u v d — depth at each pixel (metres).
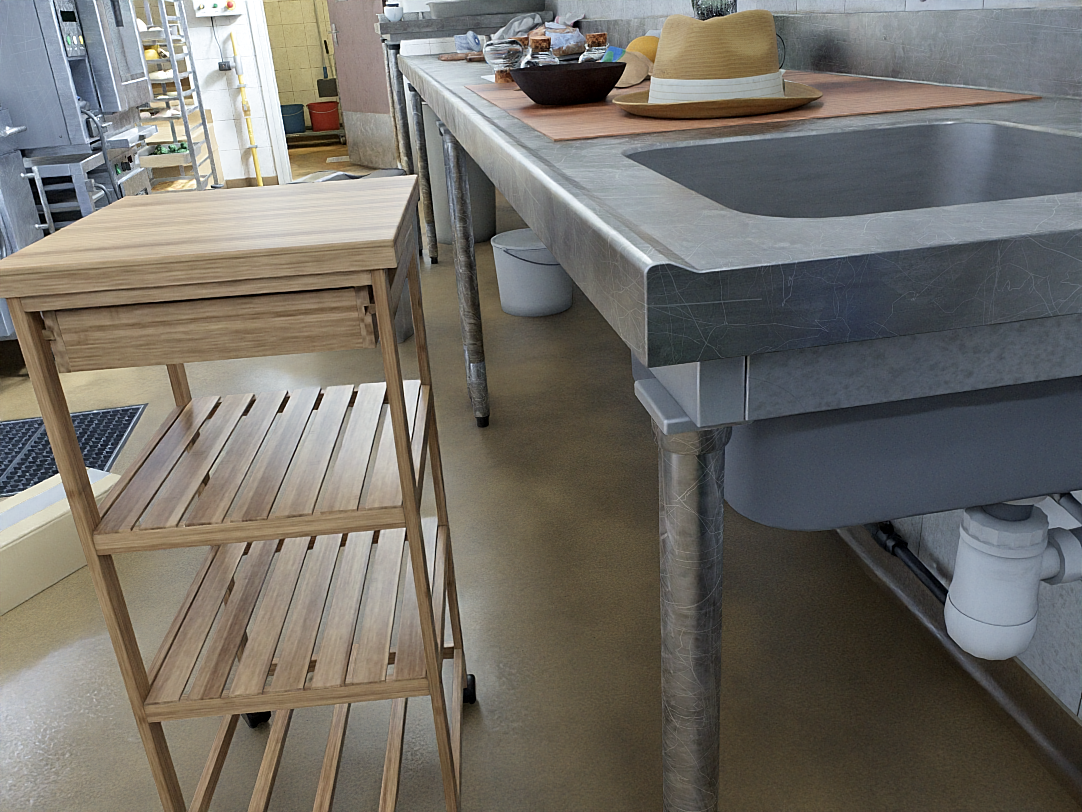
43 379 0.858
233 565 1.264
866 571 1.758
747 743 1.370
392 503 0.942
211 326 0.866
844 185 0.985
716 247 0.522
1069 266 0.519
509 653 1.598
